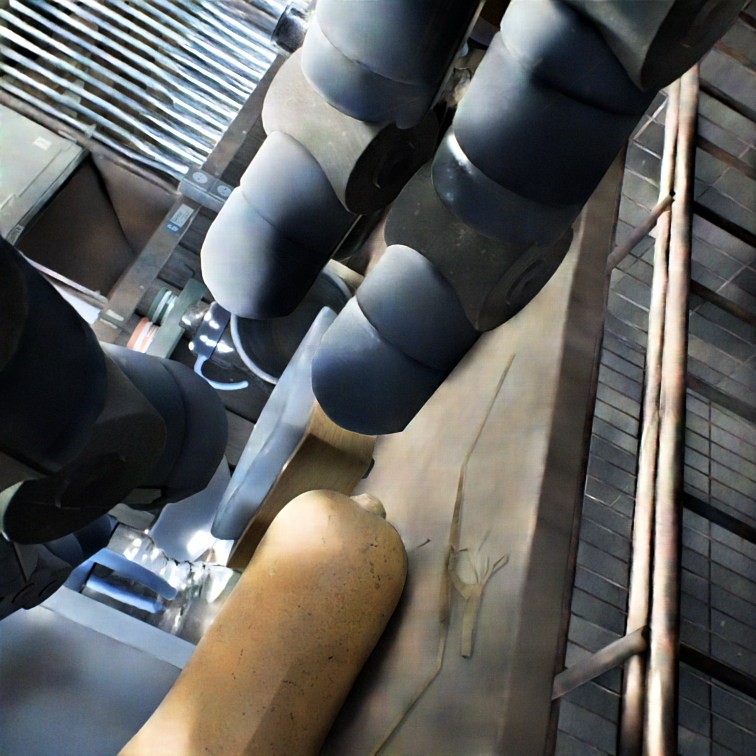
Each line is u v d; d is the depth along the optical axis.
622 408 2.147
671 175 0.296
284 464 0.419
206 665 0.271
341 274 0.522
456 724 0.209
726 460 1.651
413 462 0.358
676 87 0.334
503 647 0.205
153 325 2.608
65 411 0.079
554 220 0.099
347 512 0.277
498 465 0.266
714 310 1.967
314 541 0.272
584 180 0.096
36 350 0.072
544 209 0.098
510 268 0.101
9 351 0.066
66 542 0.293
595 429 2.226
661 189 0.294
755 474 1.553
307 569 0.269
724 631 1.433
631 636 0.183
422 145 0.118
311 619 0.265
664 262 0.267
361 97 0.106
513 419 0.273
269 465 0.418
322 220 0.116
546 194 0.096
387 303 0.108
